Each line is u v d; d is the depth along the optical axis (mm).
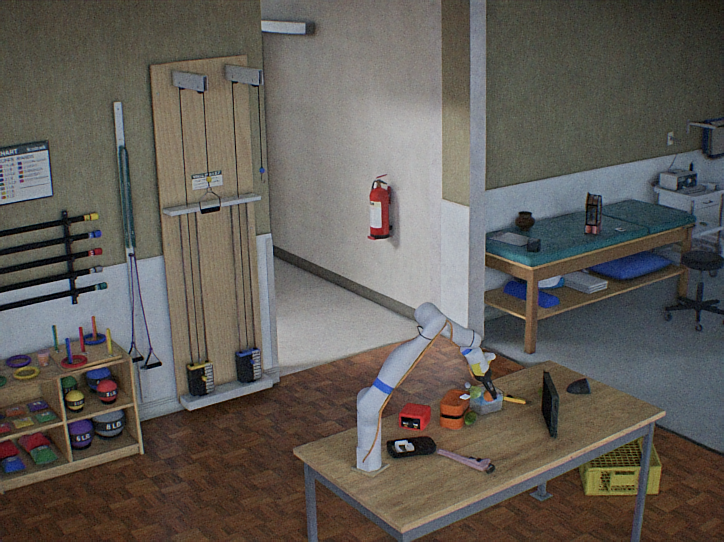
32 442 5313
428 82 6765
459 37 6395
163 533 4719
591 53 7432
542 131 7319
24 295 5294
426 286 7263
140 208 5593
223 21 5596
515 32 6921
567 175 7582
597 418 4187
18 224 5184
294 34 8105
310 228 8508
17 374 5094
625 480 4940
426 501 3589
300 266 8775
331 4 7562
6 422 5149
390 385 3669
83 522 4802
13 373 5062
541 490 4962
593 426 4117
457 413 4119
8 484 5086
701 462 5228
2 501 4975
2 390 4915
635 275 7461
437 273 7120
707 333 7046
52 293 5391
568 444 3973
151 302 5775
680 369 6449
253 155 5942
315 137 8147
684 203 7882
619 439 4137
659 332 7101
